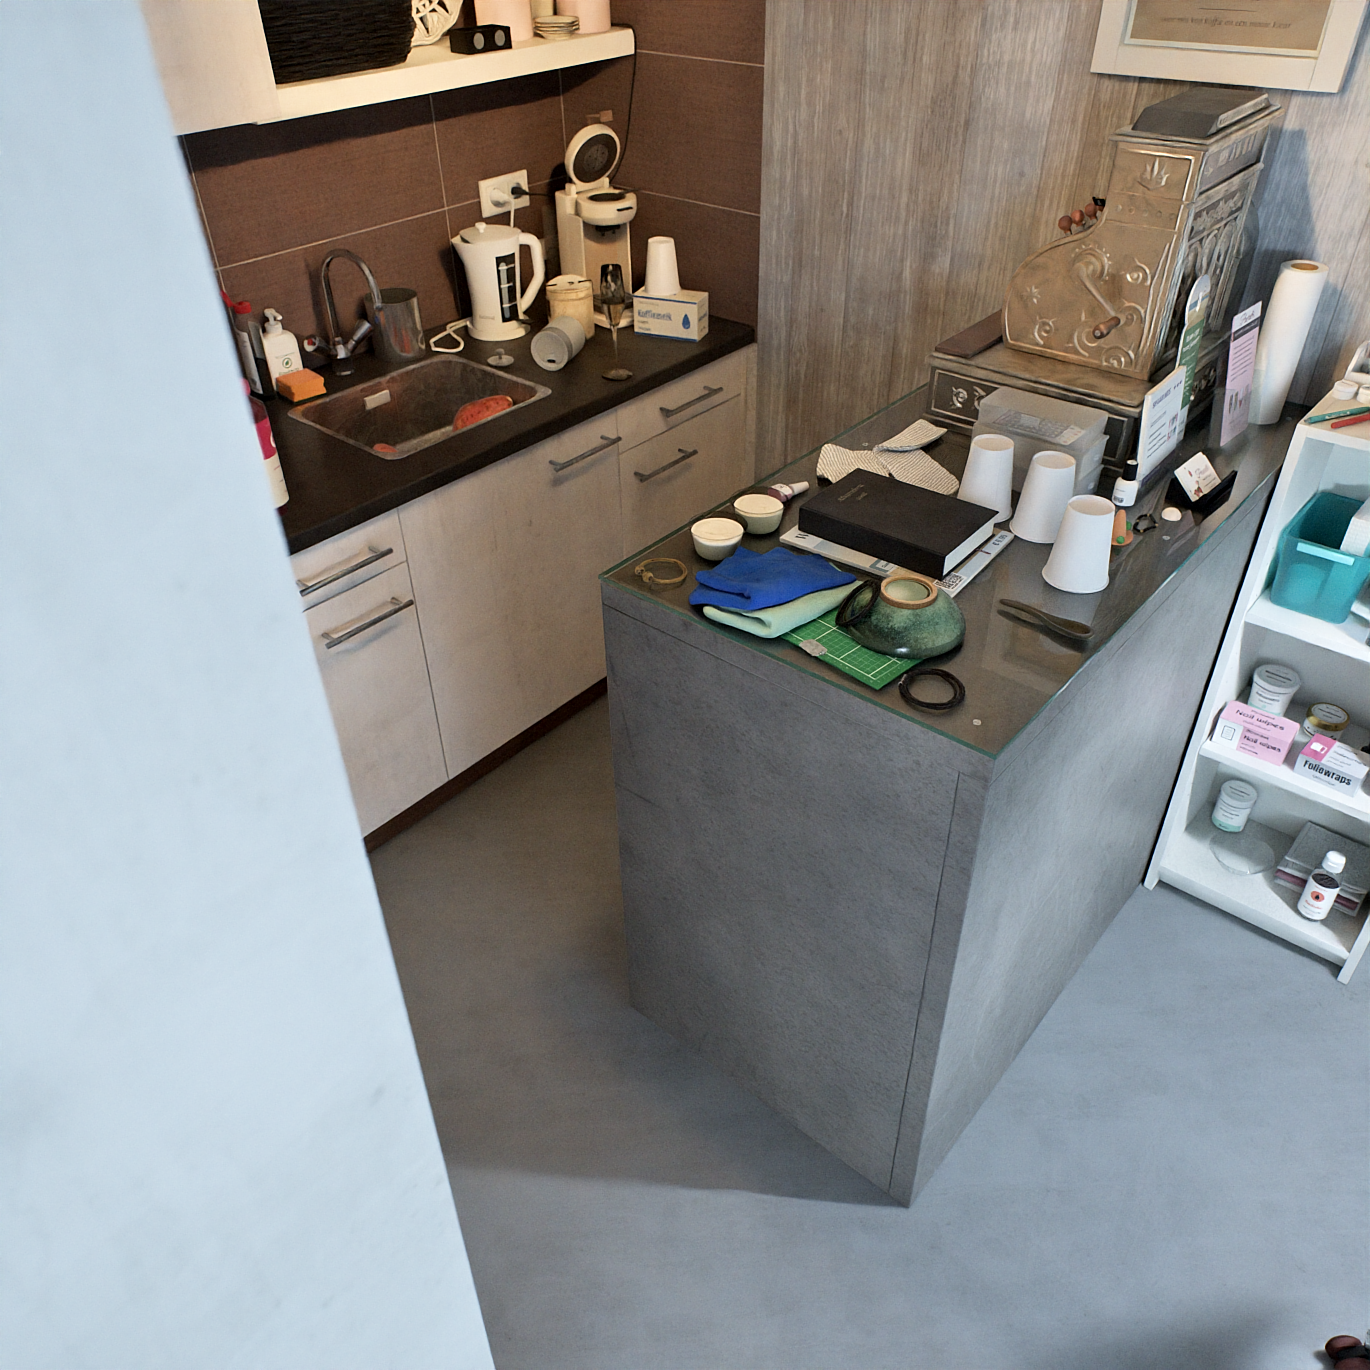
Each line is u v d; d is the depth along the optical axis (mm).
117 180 347
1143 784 2052
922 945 1542
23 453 356
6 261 333
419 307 2754
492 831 2614
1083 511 1532
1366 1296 1777
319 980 552
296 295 2497
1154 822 2298
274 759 478
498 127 2735
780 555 1613
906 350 2534
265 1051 542
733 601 1504
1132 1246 1837
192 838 461
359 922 558
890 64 2261
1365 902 2306
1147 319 1785
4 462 353
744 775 1625
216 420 400
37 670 386
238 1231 578
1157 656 1738
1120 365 1846
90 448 371
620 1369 1701
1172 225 1700
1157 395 1732
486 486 2321
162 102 349
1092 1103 2038
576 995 2240
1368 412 1843
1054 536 1675
